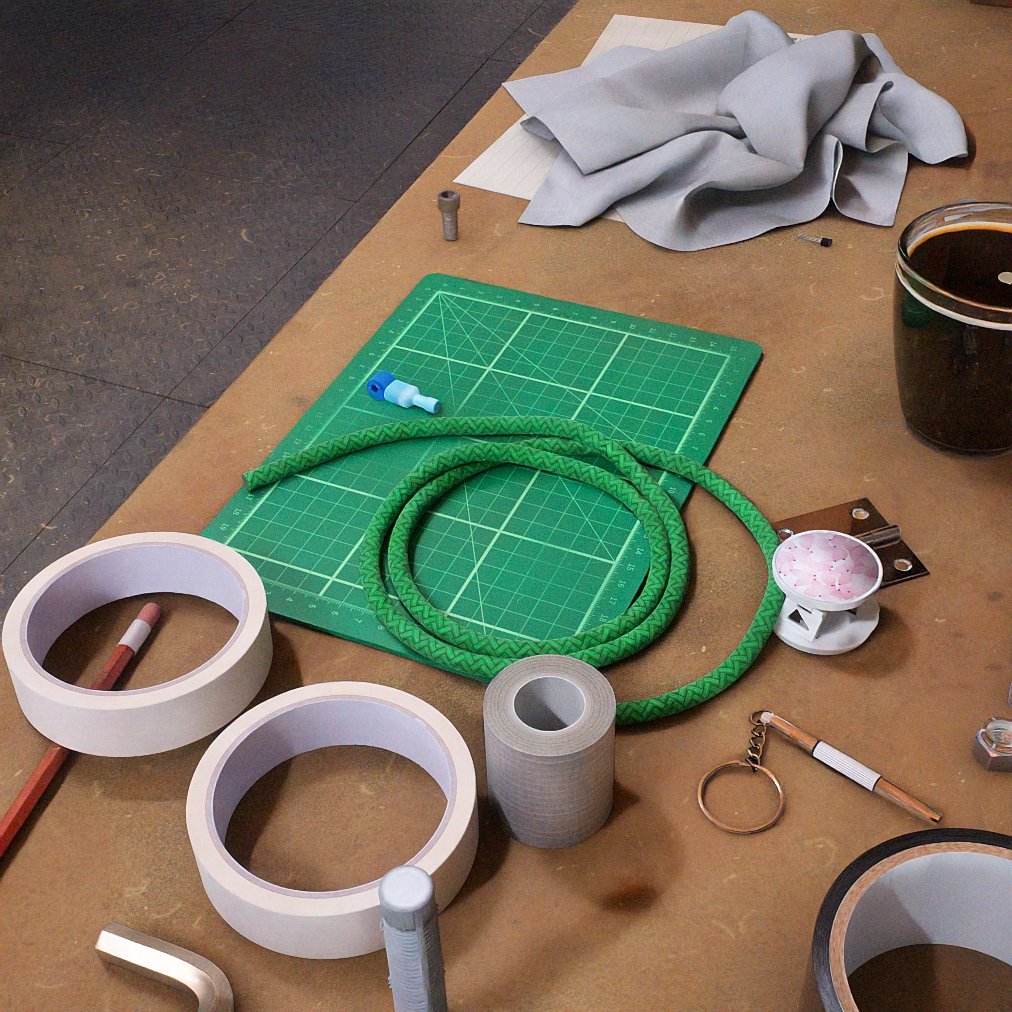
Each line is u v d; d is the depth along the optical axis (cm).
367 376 67.3
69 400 213.7
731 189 75.3
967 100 86.9
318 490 61.3
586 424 64.2
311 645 55.0
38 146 273.4
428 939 37.7
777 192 79.1
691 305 71.4
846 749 50.6
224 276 237.8
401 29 308.4
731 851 47.6
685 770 50.1
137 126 278.4
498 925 45.8
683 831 48.3
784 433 63.8
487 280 73.6
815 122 79.8
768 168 75.4
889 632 54.7
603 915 46.0
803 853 47.5
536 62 92.4
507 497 60.6
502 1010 43.6
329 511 60.3
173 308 231.1
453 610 55.8
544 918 45.9
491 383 66.6
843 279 72.8
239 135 274.5
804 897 46.3
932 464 61.9
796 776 49.8
